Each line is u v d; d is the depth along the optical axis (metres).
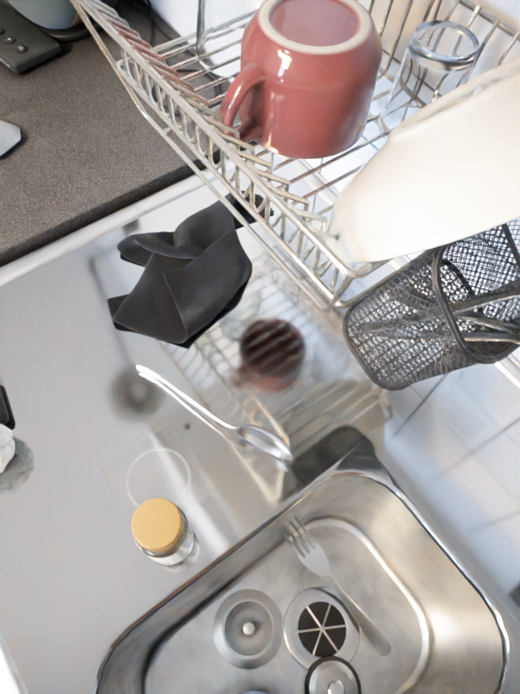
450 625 0.537
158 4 0.836
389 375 0.344
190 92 0.357
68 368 0.557
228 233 0.608
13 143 0.681
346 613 0.587
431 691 0.516
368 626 0.565
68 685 0.422
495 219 0.221
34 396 0.541
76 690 0.421
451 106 0.294
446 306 0.257
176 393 0.548
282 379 0.560
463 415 0.548
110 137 0.705
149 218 0.662
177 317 0.591
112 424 0.529
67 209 0.641
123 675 0.484
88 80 0.761
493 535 0.490
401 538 0.549
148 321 0.586
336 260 0.270
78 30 0.794
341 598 0.555
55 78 0.761
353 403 0.550
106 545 0.474
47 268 0.619
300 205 0.682
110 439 0.522
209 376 0.559
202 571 0.468
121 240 0.644
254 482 0.506
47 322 0.584
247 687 0.551
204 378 0.558
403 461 0.522
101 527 0.481
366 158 0.604
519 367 0.571
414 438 0.534
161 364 0.564
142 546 0.388
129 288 0.610
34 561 0.465
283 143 0.410
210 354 0.572
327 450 0.524
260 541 0.529
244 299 0.608
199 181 0.691
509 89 0.250
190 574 0.465
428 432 0.537
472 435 0.538
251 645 0.562
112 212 0.669
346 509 0.603
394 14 0.470
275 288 0.617
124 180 0.668
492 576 0.473
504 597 0.465
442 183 0.240
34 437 0.520
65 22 0.754
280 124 0.396
